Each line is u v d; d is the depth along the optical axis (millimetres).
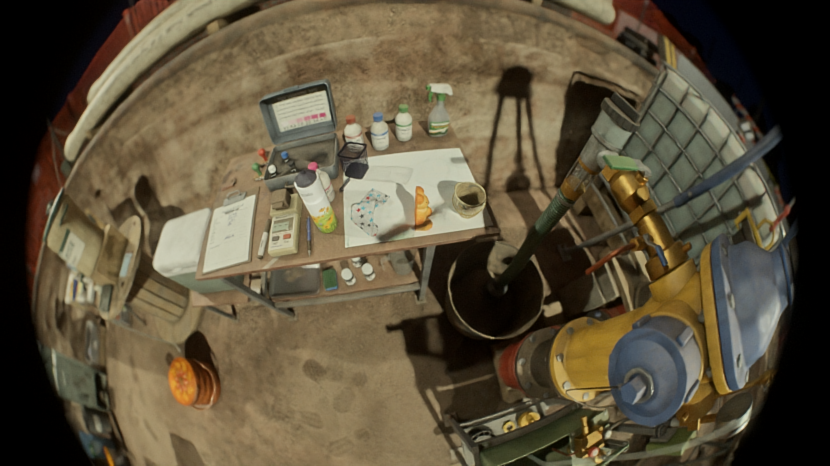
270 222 675
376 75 1183
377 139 795
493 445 588
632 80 1158
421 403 1075
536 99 1401
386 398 1086
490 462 475
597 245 1538
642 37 986
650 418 160
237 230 670
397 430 1000
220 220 690
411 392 1104
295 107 754
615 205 1638
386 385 1121
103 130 516
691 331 148
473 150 1562
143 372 892
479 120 1443
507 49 1096
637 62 977
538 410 864
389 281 1119
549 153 1674
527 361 772
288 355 1168
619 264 892
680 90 470
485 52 1111
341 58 1067
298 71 1073
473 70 1199
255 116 1223
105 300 503
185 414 845
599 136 392
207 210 748
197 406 905
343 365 1164
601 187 1399
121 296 558
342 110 1309
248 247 640
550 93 1381
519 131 1545
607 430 379
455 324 1180
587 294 1060
